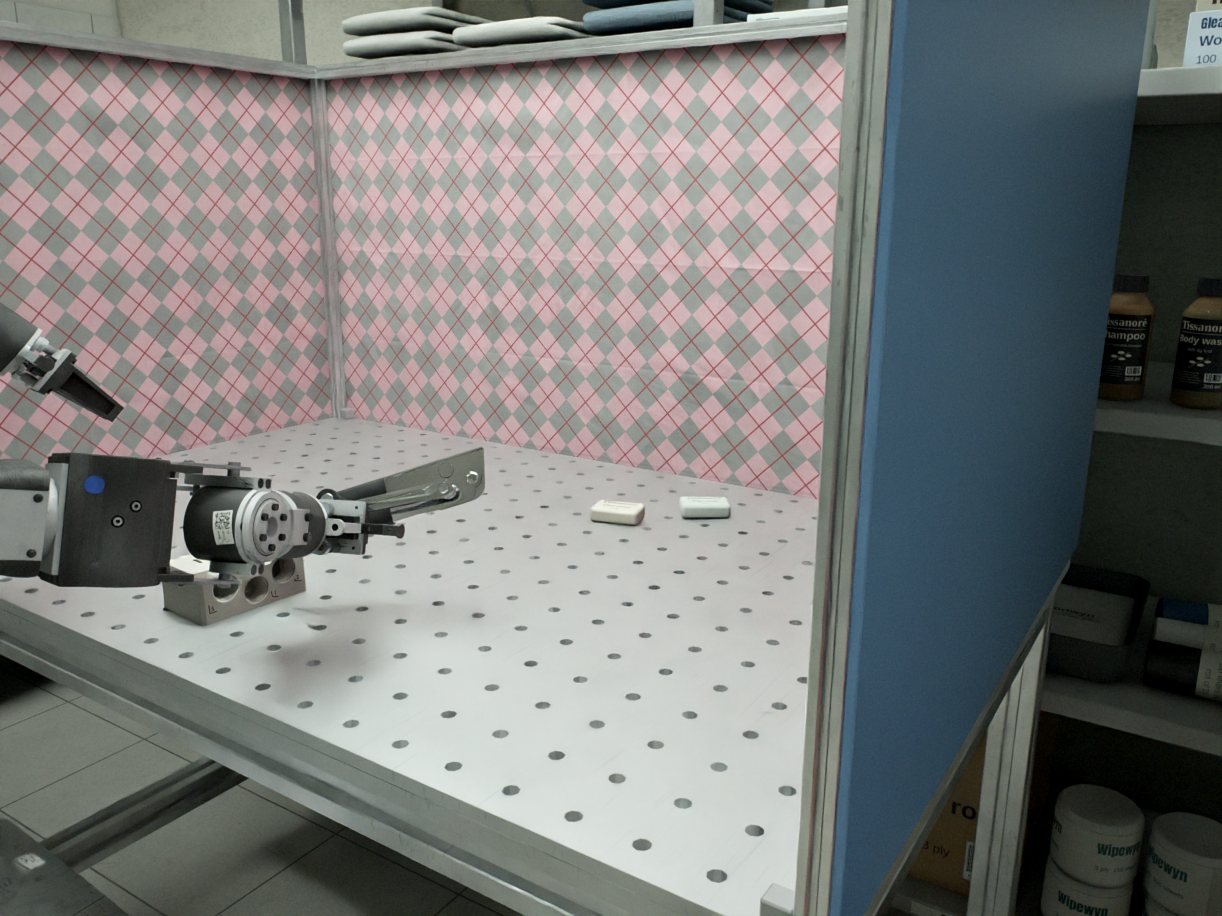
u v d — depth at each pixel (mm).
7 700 2277
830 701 481
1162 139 1457
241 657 848
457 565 1064
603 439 1482
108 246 1396
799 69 1200
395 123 1579
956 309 525
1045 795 1639
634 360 1421
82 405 933
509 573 1042
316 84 1631
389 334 1686
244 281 1591
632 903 583
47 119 1303
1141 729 1220
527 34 1592
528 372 1535
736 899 557
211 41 2532
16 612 958
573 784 666
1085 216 843
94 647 884
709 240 1315
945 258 493
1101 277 981
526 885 657
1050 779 1751
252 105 1557
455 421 1643
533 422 1550
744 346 1320
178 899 1633
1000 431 670
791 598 980
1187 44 1103
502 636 891
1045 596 971
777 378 1303
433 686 799
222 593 937
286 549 772
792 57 1202
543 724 742
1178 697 1258
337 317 1739
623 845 603
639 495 1321
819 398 1276
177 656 849
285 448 1560
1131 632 1437
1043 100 634
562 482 1386
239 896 1641
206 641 878
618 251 1398
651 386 1415
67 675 950
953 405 550
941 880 1462
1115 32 837
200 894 1645
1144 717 1215
